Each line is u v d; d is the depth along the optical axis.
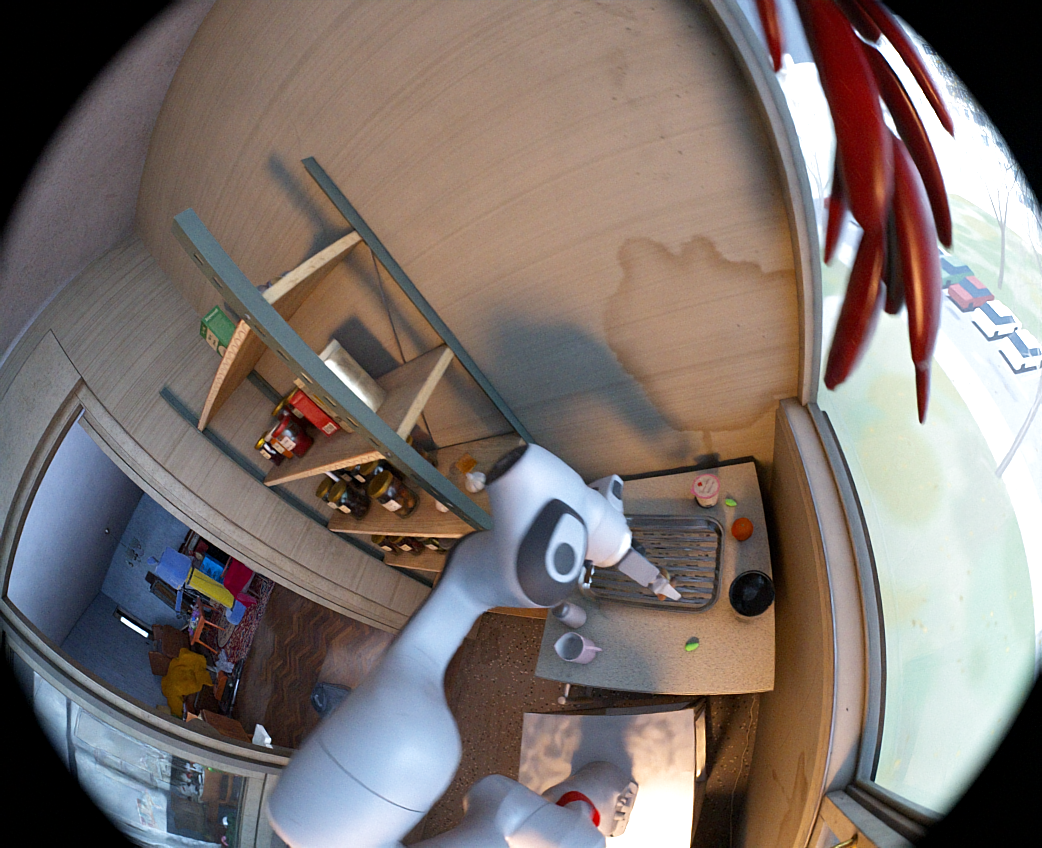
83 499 1.118
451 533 0.771
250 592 3.708
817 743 0.224
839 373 0.122
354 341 0.766
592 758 0.552
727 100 0.242
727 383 0.628
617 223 0.447
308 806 0.096
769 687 0.414
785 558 0.663
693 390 0.667
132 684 1.421
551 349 0.676
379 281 0.608
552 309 0.602
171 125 0.230
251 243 0.554
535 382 0.757
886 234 0.075
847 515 0.391
